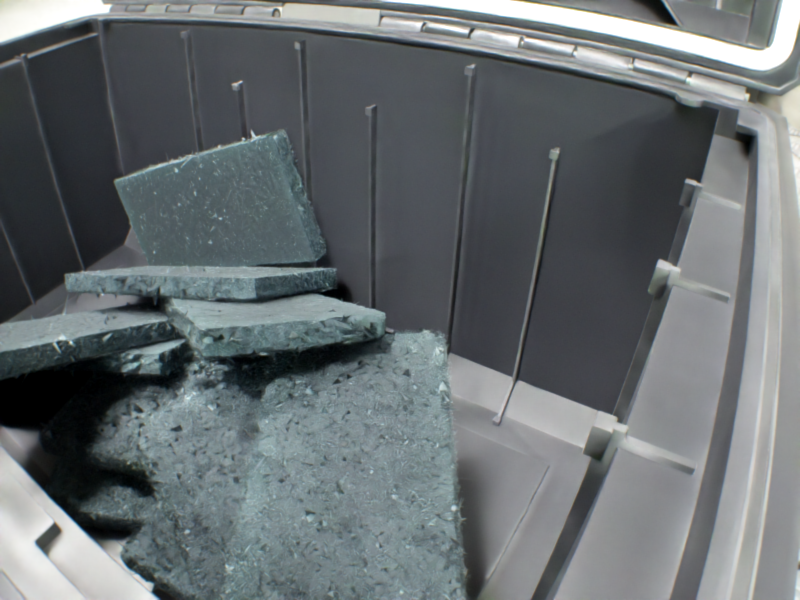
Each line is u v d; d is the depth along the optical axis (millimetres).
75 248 486
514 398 377
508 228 326
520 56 271
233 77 376
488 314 364
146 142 465
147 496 296
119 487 299
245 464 258
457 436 361
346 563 206
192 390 335
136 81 433
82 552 70
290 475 236
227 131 405
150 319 357
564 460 347
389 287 398
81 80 432
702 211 179
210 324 255
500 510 317
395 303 403
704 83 247
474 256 348
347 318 272
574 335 338
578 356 344
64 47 405
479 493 327
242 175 386
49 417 357
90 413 322
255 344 253
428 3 308
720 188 194
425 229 357
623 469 99
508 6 286
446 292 373
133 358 320
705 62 247
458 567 204
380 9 323
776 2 228
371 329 281
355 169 362
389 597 194
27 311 451
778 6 218
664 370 120
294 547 210
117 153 495
